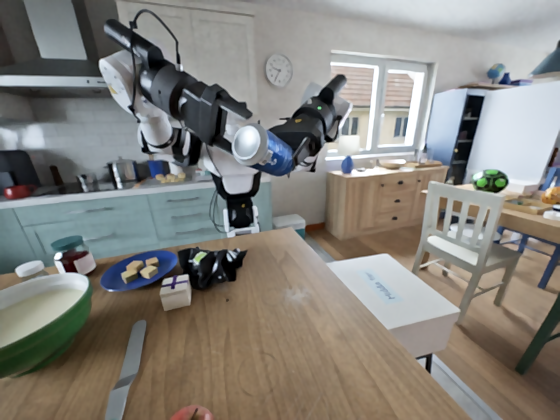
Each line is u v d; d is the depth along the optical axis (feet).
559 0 6.231
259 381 1.023
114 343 1.233
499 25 7.796
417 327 1.754
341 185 7.882
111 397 0.917
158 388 1.003
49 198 4.527
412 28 7.972
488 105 7.954
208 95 1.159
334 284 1.669
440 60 8.820
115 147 6.241
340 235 8.403
